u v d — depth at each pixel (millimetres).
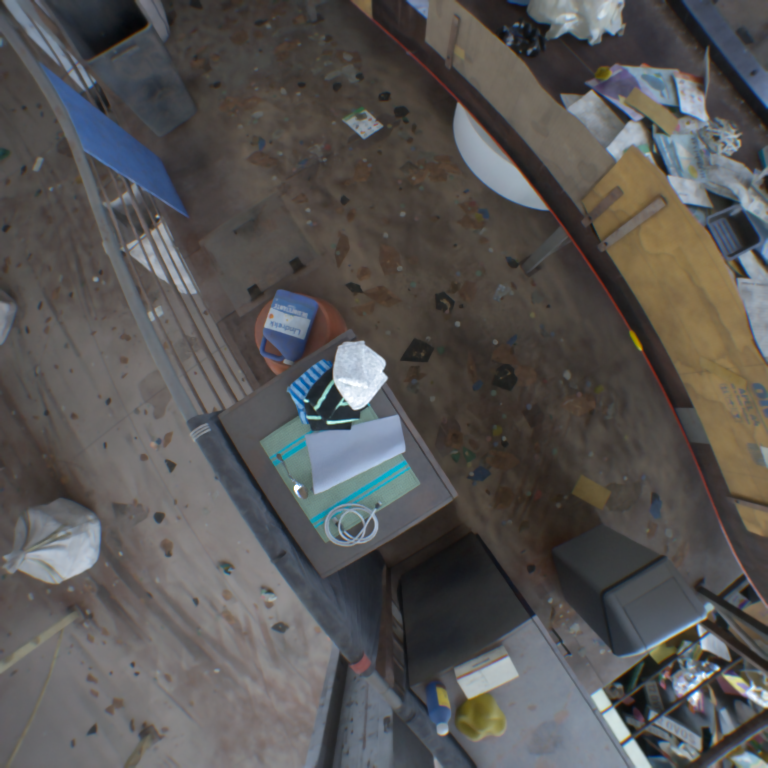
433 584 1689
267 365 2091
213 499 4176
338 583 1203
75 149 1135
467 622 1254
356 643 1033
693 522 2006
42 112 4639
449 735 1058
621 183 1079
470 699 1040
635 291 1332
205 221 2161
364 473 1109
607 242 1311
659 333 1321
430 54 1520
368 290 2121
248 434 1121
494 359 2090
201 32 2305
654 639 1153
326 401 1063
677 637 2516
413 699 1055
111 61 1531
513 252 2141
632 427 2060
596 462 2045
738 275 1277
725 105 1347
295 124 2214
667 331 1270
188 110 2155
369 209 2162
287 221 2148
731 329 956
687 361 1237
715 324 1015
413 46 1576
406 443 1119
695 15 1346
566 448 2052
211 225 2159
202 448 1048
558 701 1040
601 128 1275
